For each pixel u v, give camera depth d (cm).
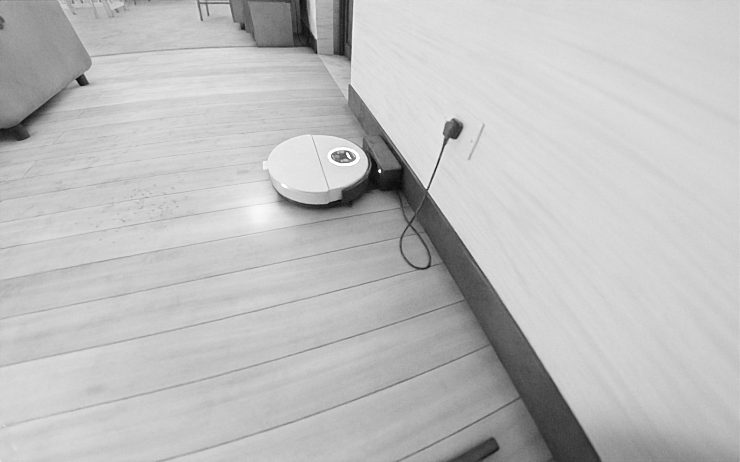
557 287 34.7
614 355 27.9
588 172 27.8
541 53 29.9
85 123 89.5
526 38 31.2
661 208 21.5
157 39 180.0
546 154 32.6
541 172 34.0
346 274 57.8
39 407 33.3
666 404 22.5
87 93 107.8
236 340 45.5
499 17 34.3
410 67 61.4
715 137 16.7
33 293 44.8
